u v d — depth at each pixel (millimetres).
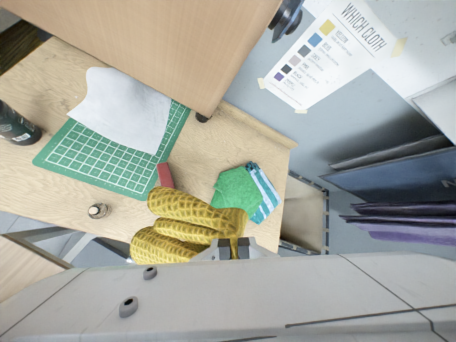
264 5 149
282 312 52
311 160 920
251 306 55
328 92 536
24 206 388
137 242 213
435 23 340
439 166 455
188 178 571
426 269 66
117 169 487
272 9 150
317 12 375
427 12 330
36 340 50
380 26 365
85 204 435
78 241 1043
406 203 542
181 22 179
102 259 881
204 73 228
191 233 162
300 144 821
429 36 359
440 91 427
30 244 390
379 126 599
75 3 192
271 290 61
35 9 214
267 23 159
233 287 64
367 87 490
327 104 578
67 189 429
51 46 511
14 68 456
